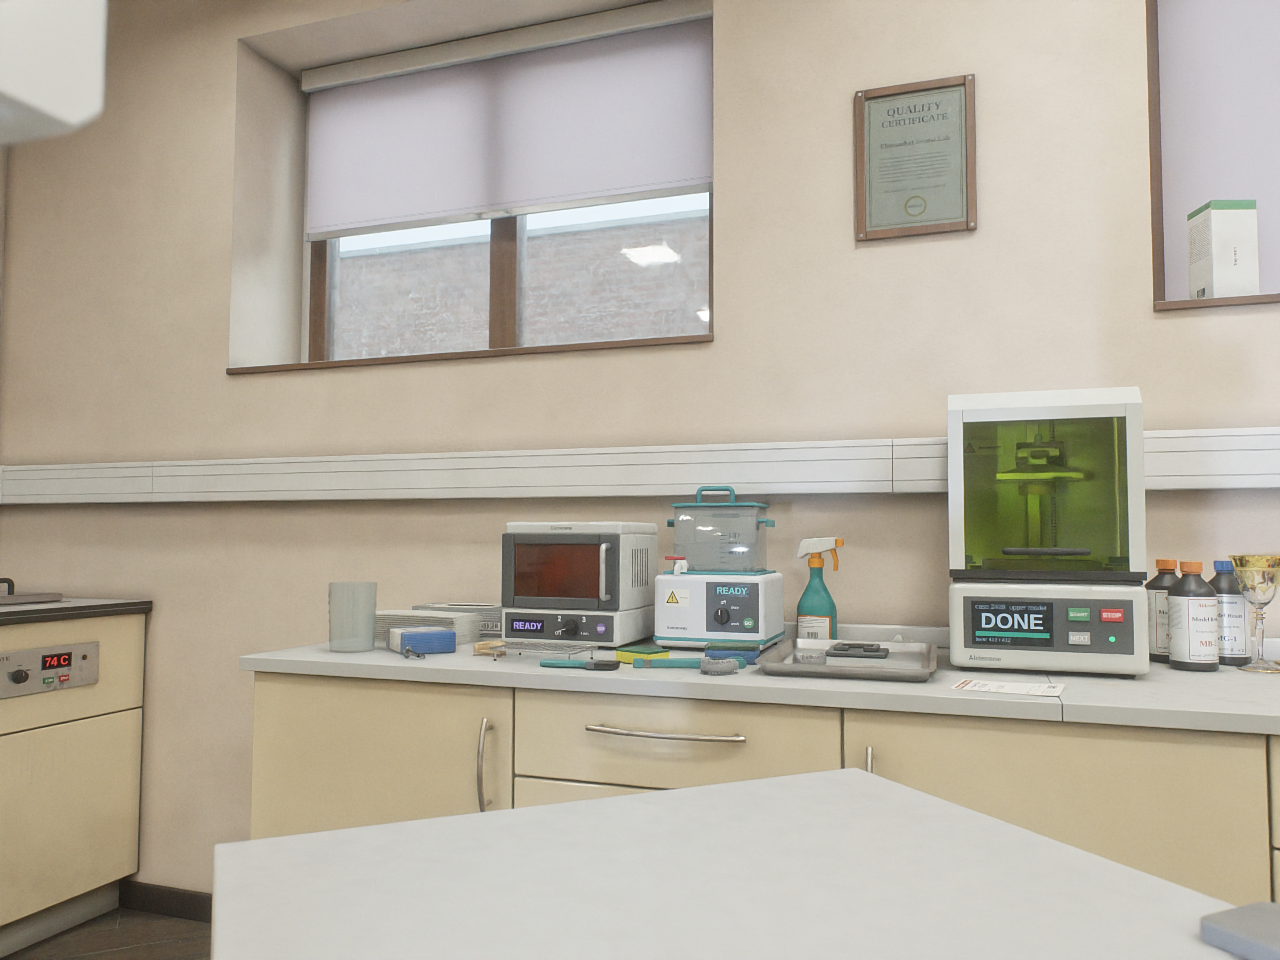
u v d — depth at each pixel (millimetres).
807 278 2087
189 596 2621
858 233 2041
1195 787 1236
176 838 2592
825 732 1398
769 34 2145
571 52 2574
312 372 2521
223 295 2636
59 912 2461
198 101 2703
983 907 477
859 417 2034
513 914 466
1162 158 2074
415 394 2410
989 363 1951
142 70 2781
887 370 2019
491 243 2692
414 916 463
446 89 2702
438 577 2360
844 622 2022
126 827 2589
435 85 2715
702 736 1425
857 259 2052
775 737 1423
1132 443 1495
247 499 2497
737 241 2145
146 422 2706
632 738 1498
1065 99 1928
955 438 1585
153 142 2752
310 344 2885
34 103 183
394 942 433
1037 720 1304
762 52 2149
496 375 2334
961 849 566
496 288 2679
